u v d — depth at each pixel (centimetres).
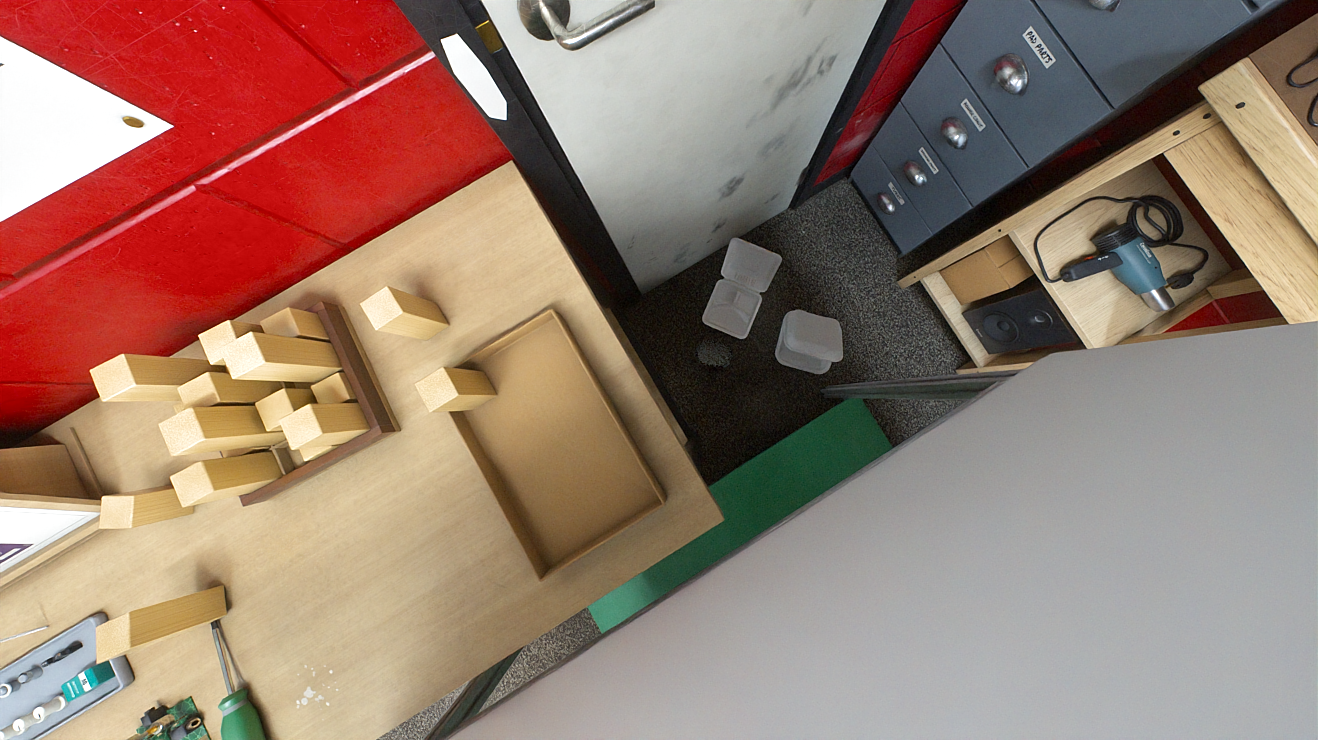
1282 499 18.4
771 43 60.2
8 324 37.5
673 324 137.1
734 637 32.5
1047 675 17.3
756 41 58.1
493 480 46.8
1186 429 25.5
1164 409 28.4
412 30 34.3
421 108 40.5
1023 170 83.5
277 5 28.6
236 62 30.1
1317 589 14.9
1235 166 54.6
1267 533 17.5
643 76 52.5
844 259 138.6
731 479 110.1
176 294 44.0
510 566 47.6
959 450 39.7
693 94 60.8
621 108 55.4
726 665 29.9
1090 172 70.0
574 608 47.2
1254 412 23.8
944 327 136.4
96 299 39.8
